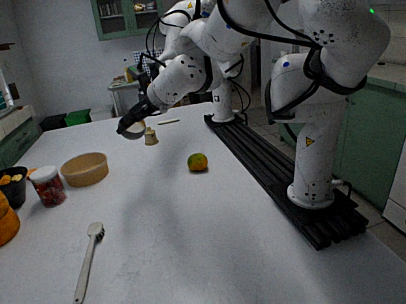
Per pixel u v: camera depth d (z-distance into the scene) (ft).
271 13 1.007
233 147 3.284
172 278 1.724
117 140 4.280
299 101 1.401
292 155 7.928
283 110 1.545
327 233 1.780
